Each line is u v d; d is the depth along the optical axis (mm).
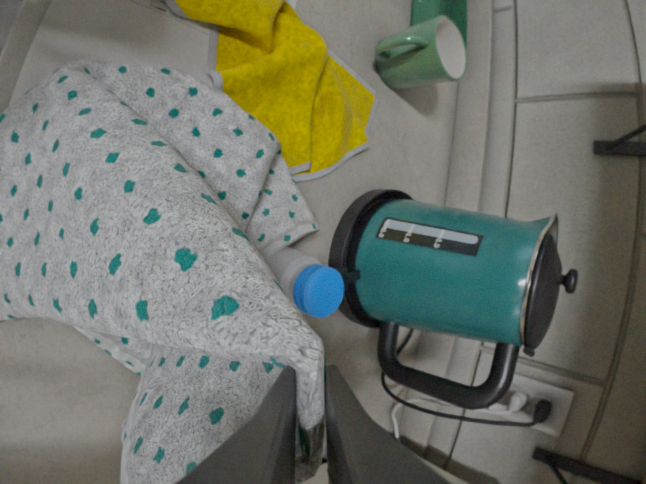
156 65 236
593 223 383
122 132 145
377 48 351
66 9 179
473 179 512
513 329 266
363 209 387
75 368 221
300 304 239
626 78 347
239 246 108
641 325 320
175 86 230
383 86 416
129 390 253
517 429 417
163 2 228
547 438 382
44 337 204
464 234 303
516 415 417
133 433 137
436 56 335
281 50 281
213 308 93
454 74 383
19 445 186
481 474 440
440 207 357
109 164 132
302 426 78
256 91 285
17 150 158
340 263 371
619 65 353
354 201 400
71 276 126
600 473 310
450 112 535
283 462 58
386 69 392
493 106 509
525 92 467
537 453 383
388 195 417
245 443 53
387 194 414
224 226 114
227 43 270
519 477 396
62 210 138
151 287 104
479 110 512
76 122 145
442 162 531
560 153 424
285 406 68
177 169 136
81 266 124
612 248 361
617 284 351
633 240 341
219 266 101
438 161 522
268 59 271
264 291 94
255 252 111
